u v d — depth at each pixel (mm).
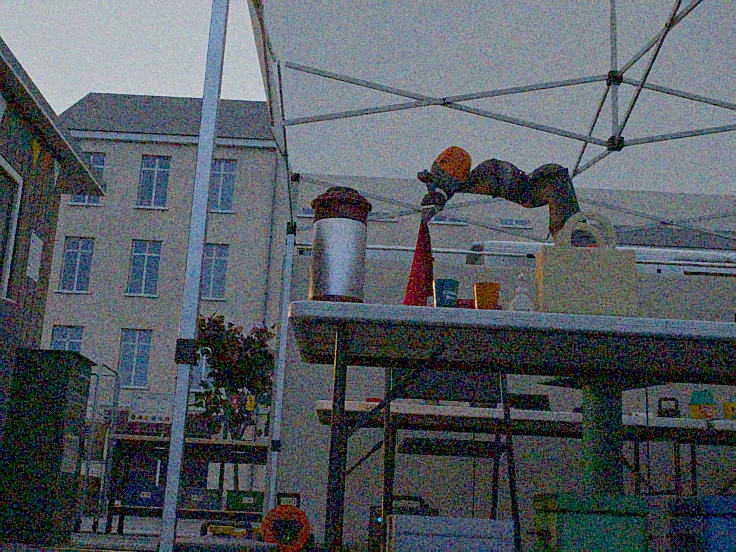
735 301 5498
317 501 5176
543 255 2538
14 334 2531
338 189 2625
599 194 5647
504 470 5239
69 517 5633
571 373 3140
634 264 2533
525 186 3539
